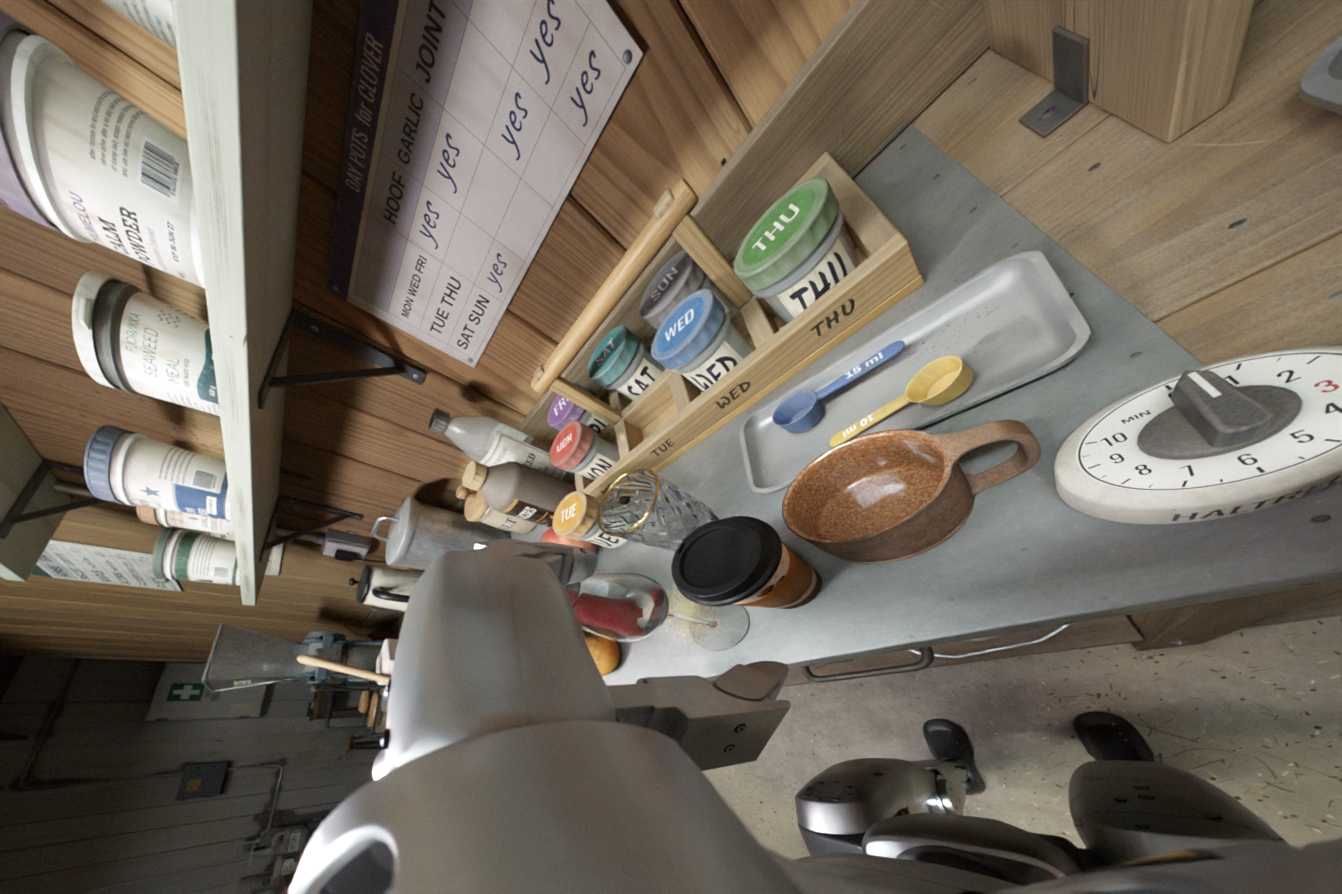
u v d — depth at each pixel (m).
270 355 0.401
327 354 0.510
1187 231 0.208
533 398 0.601
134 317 0.357
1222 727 0.627
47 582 1.079
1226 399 0.152
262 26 0.199
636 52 0.296
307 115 0.317
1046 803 0.751
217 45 0.179
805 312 0.325
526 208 0.379
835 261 0.302
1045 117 0.261
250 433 0.398
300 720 3.520
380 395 0.576
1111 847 0.284
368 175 0.349
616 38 0.289
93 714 2.804
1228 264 0.196
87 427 0.594
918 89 0.314
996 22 0.276
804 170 0.356
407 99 0.310
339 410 0.597
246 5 0.177
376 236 0.392
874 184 0.348
